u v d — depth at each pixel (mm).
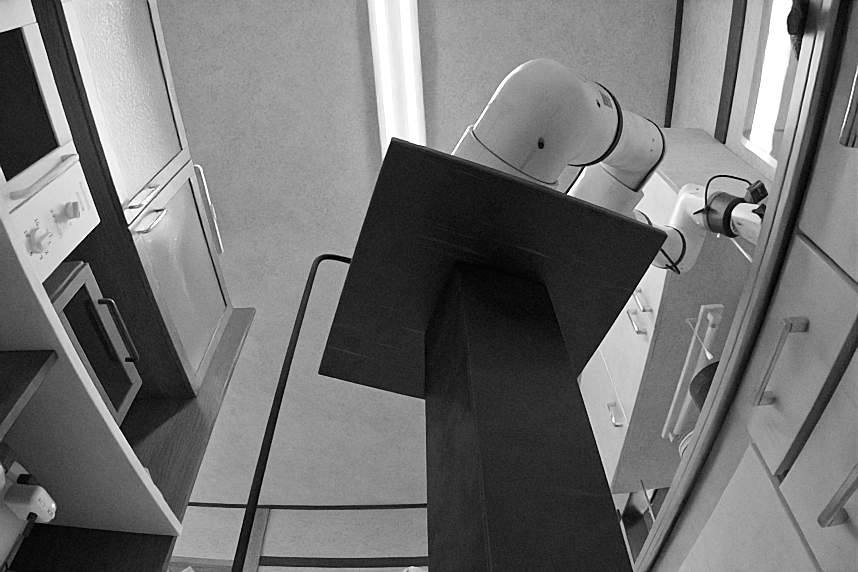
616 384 1994
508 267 541
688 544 916
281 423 3123
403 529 3460
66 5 914
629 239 524
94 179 1118
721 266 1477
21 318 764
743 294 682
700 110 1834
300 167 2233
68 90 997
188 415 1463
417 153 472
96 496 1049
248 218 2362
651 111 2104
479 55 1984
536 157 616
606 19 1895
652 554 1025
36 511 753
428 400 492
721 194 1181
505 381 407
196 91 2025
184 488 1249
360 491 3519
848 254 486
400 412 3071
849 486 443
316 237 2425
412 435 3188
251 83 2020
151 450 1352
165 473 1287
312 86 2039
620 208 968
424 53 1978
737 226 1135
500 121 616
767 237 614
